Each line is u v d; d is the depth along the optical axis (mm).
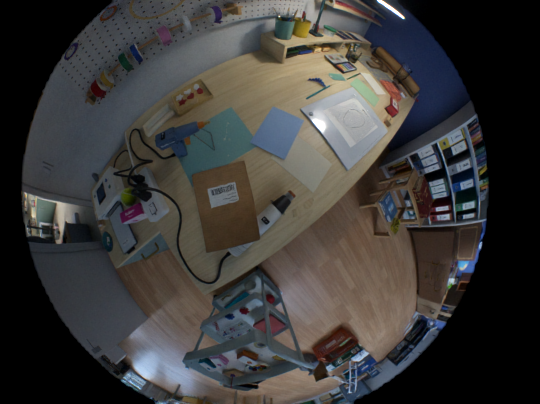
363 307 984
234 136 429
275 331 575
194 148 423
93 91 152
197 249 384
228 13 243
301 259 1088
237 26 341
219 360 302
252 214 366
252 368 310
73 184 330
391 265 1050
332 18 369
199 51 381
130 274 1028
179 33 239
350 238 1109
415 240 927
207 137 429
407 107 490
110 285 793
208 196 401
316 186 409
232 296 945
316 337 943
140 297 989
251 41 449
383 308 953
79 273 464
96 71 134
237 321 647
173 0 99
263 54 496
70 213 1084
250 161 420
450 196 440
